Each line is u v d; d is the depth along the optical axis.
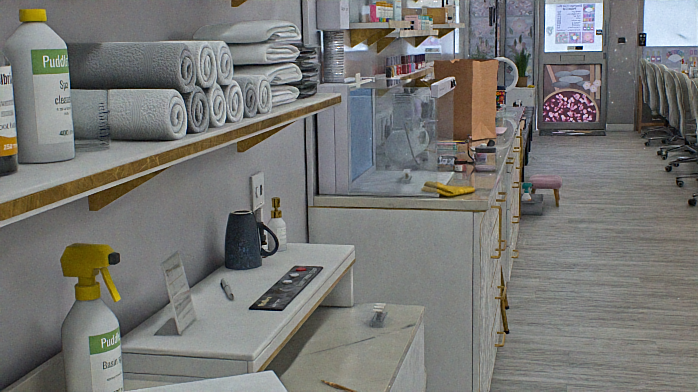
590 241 5.929
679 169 8.811
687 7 11.778
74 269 1.257
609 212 6.841
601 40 12.085
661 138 10.485
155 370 1.475
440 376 2.750
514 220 5.145
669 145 9.707
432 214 2.666
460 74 4.021
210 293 1.773
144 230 1.657
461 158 3.484
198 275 1.916
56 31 1.351
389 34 3.580
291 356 1.843
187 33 1.832
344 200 2.718
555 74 12.294
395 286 2.730
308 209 2.748
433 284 2.703
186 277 1.853
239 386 1.010
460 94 4.041
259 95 1.593
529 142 10.215
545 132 12.075
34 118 1.023
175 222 1.793
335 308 2.157
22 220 1.275
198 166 1.904
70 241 1.403
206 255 1.958
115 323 1.275
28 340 1.295
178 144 1.213
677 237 5.995
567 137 11.532
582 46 12.140
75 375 1.255
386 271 2.728
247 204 2.215
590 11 12.051
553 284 4.955
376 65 3.667
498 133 4.287
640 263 5.357
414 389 2.037
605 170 8.836
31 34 1.017
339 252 2.082
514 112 5.339
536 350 3.947
